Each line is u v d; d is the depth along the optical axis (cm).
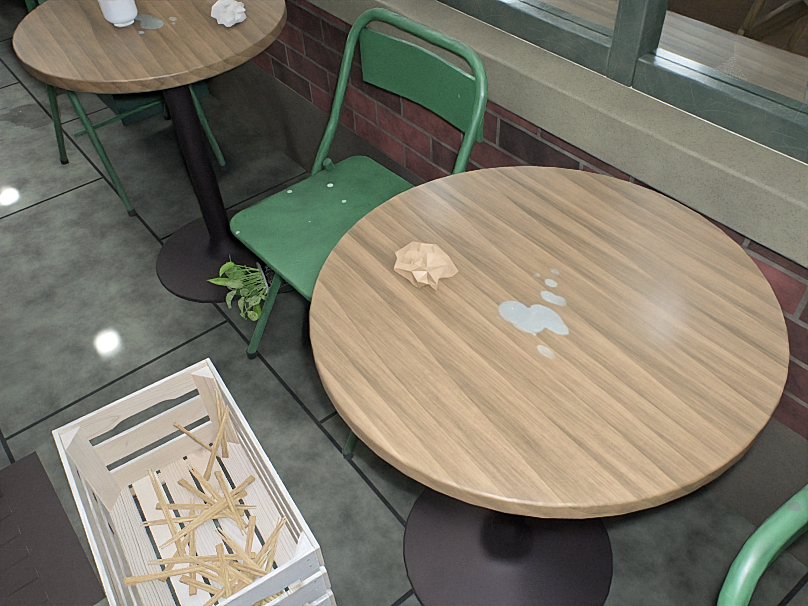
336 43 184.3
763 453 132.0
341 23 177.7
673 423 77.1
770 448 130.0
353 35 147.4
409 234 102.0
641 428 76.8
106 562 120.5
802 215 97.4
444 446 76.5
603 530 143.3
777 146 105.4
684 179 110.0
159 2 165.6
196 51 147.1
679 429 76.5
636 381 81.3
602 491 71.8
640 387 80.7
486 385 82.0
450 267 93.4
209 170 188.6
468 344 86.6
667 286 91.8
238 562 138.5
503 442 76.5
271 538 137.0
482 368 83.8
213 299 197.0
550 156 139.1
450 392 81.6
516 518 128.3
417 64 141.1
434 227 102.8
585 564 138.1
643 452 74.7
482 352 85.6
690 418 77.4
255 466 150.9
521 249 98.4
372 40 146.4
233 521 148.4
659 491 71.5
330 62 191.6
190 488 153.0
